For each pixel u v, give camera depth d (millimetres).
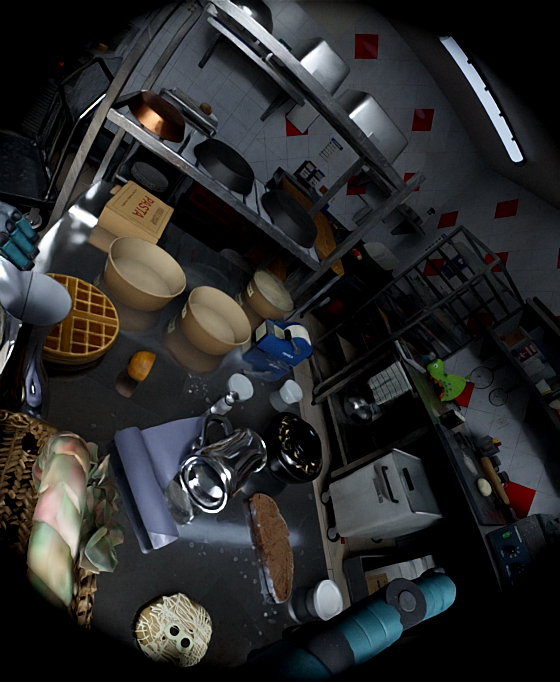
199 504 468
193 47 2118
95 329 499
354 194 3124
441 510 1621
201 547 437
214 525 474
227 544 468
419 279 2938
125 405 497
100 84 2020
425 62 2231
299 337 850
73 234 636
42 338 246
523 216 2461
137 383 537
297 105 2496
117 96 722
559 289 2019
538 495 1631
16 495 289
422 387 1935
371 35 2139
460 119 2622
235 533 489
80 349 458
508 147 2054
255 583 454
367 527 1561
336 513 1733
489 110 1864
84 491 105
